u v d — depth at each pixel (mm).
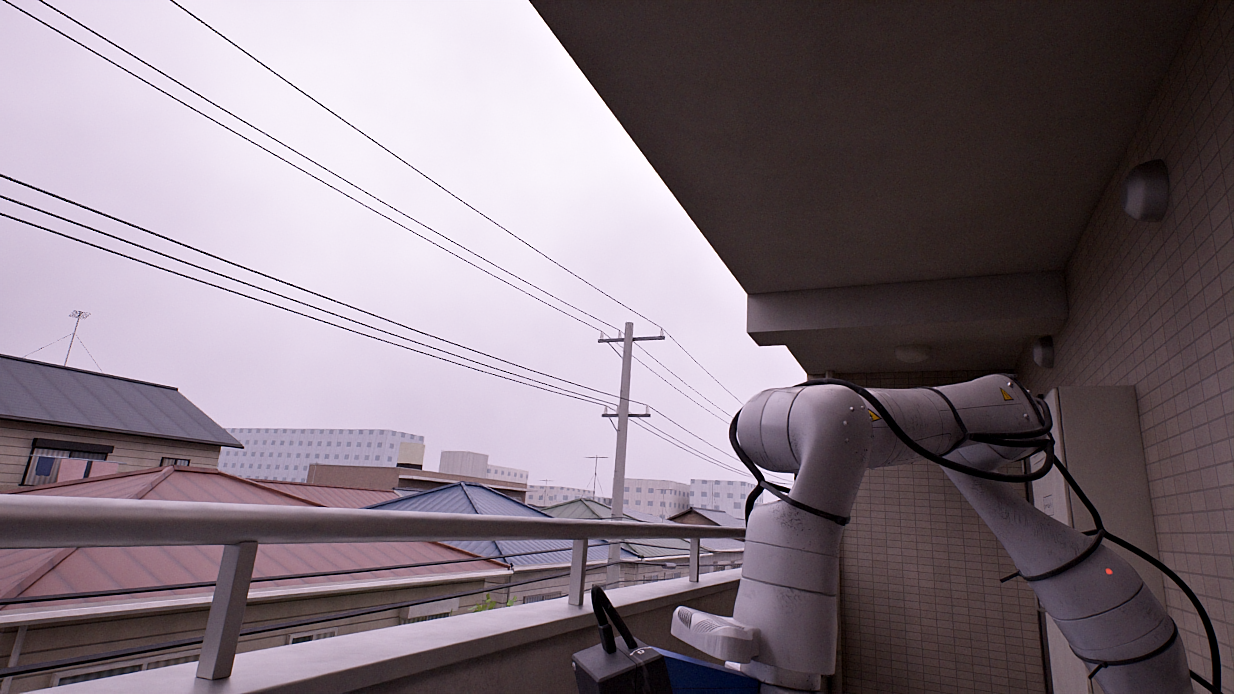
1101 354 2469
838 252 2981
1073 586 654
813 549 473
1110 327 2337
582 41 1760
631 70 1860
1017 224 2612
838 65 1786
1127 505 2038
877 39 1685
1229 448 1488
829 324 3371
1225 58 1423
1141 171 1800
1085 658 664
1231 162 1414
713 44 1738
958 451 702
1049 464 605
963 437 601
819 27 1657
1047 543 676
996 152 2139
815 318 3409
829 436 477
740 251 3042
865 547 4873
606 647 450
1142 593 645
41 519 617
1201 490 1650
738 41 1722
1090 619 647
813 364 5045
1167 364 1824
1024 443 638
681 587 2121
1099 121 1955
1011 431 648
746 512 532
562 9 1654
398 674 926
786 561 472
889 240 2826
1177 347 1749
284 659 874
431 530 1089
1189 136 1616
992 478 545
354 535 947
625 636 449
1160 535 1956
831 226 2731
